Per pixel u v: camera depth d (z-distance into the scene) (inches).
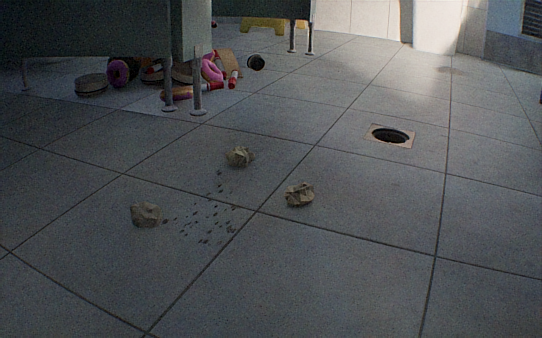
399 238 25.05
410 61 74.37
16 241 23.10
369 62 70.50
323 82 56.59
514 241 24.43
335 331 18.47
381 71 64.70
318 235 25.34
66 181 30.38
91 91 50.30
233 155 32.66
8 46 45.43
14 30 43.89
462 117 46.53
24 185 29.56
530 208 28.16
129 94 50.82
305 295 20.68
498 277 21.35
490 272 21.81
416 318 19.01
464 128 43.14
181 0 36.02
